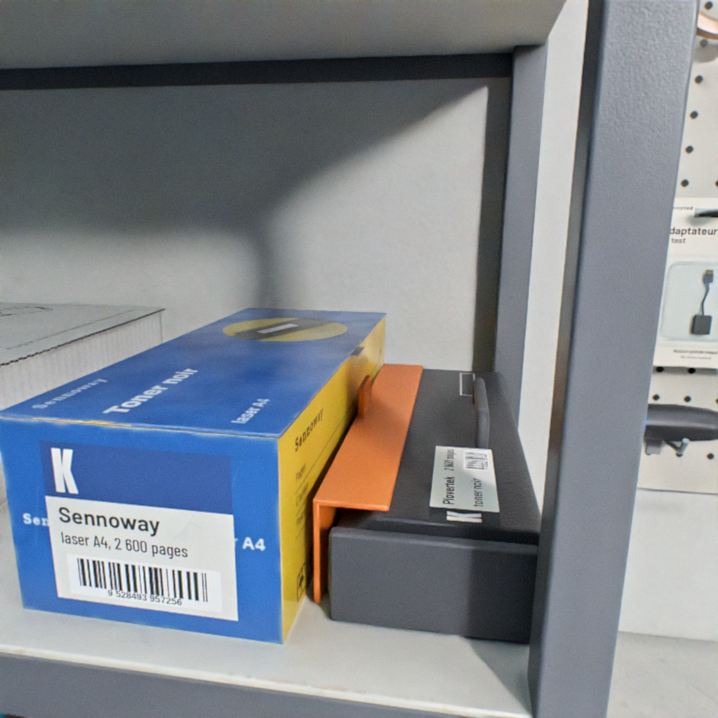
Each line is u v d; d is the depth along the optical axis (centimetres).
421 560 24.9
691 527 55.7
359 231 54.2
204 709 23.8
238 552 24.5
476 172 51.4
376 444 32.5
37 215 59.0
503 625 25.0
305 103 52.3
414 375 46.5
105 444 24.5
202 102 53.8
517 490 28.0
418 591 25.3
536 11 37.8
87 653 24.6
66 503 25.4
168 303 58.9
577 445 18.8
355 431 34.4
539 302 53.1
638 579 57.7
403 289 54.8
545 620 20.5
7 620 26.6
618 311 17.7
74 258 59.4
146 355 35.4
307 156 53.4
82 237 58.7
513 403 51.9
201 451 23.7
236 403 26.6
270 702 23.2
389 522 25.4
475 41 44.4
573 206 18.6
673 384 51.0
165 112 54.5
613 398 18.3
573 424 18.7
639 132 16.5
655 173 16.6
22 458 25.4
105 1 36.7
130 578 25.8
